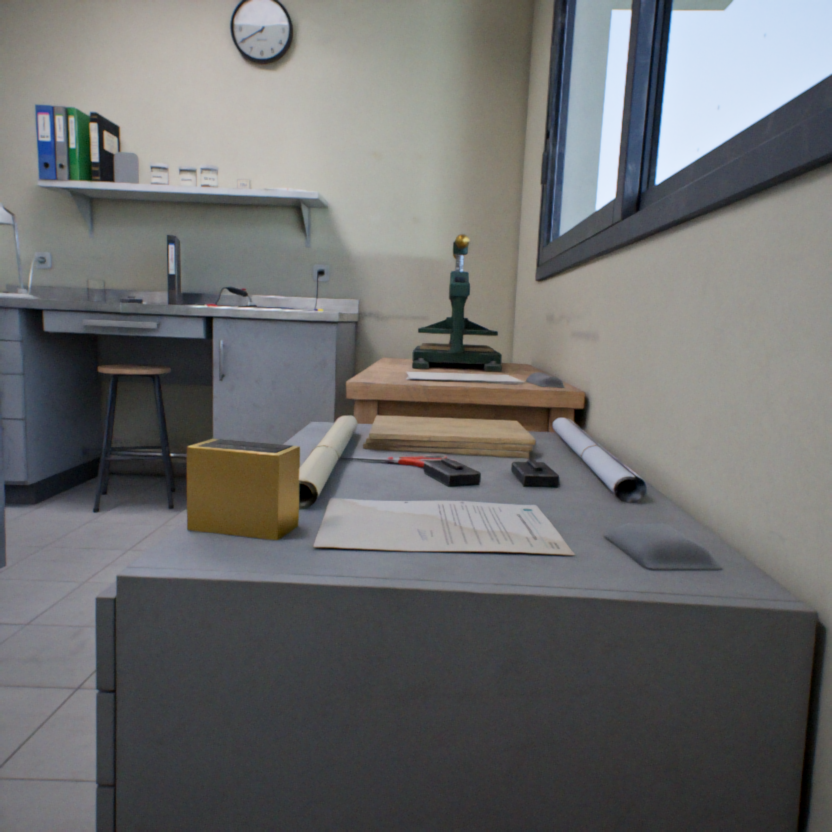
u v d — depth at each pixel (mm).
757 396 818
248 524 795
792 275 752
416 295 3484
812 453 697
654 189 1342
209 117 3407
